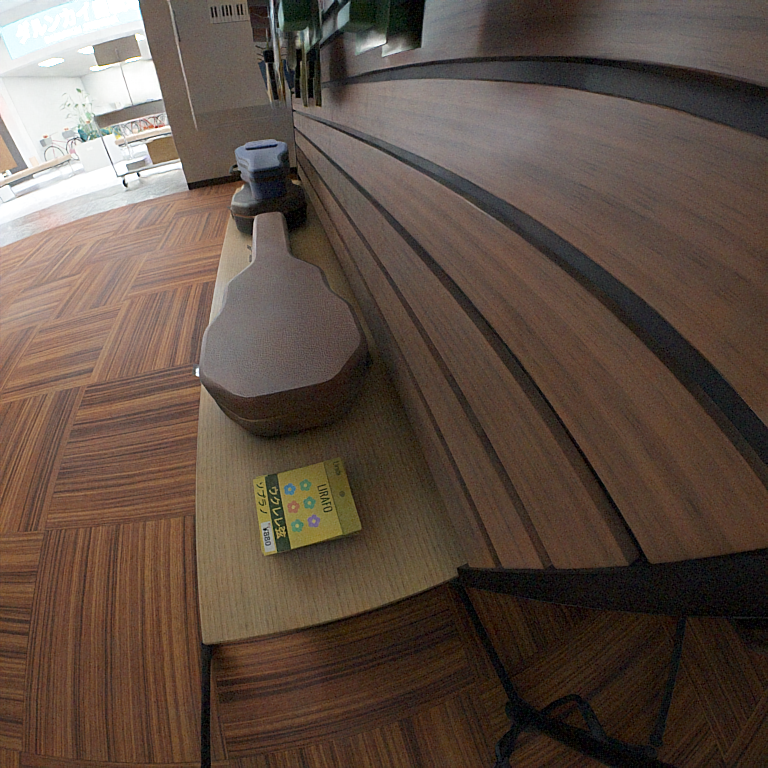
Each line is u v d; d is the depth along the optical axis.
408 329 0.320
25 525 0.411
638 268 0.078
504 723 0.258
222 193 1.835
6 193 3.392
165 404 0.665
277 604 0.252
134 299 0.971
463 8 0.106
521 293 0.142
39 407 0.623
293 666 0.332
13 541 0.382
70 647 0.286
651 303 0.075
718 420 0.058
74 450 0.553
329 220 0.667
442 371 0.258
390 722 0.275
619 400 0.094
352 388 0.386
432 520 0.320
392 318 0.366
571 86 0.084
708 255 0.054
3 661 0.227
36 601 0.320
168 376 0.726
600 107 0.070
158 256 1.202
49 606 0.322
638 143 0.063
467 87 0.131
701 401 0.063
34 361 0.742
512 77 0.110
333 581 0.272
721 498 0.054
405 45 0.112
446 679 0.317
